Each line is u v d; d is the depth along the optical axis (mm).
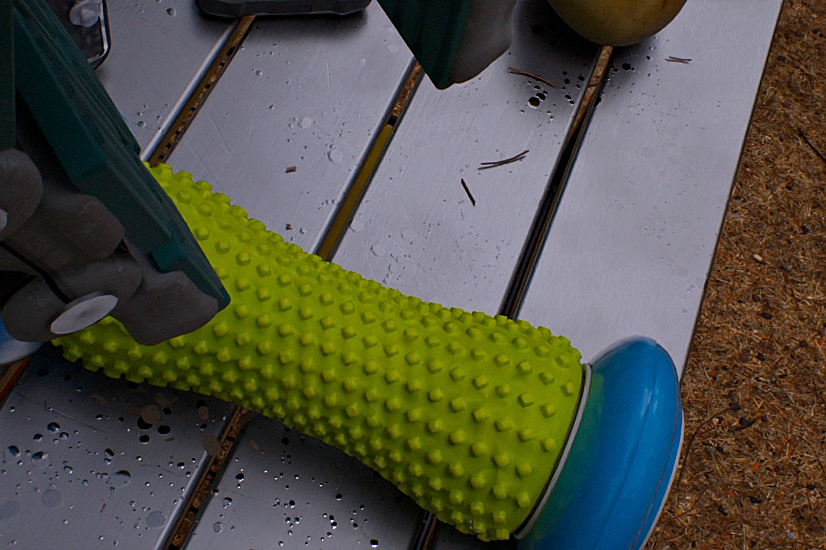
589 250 424
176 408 359
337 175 418
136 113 414
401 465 311
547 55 471
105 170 92
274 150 418
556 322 404
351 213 412
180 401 361
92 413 353
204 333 305
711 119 471
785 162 1456
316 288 313
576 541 287
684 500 1182
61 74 93
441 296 400
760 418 1252
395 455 306
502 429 295
